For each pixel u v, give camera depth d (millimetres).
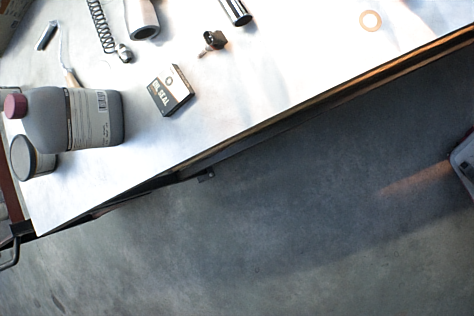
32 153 614
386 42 403
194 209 1571
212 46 480
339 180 1287
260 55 478
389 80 952
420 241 1168
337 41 431
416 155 1150
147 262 1736
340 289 1324
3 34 720
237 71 496
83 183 660
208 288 1594
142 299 1795
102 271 1908
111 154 616
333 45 434
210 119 522
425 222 1155
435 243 1141
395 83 1154
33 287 2361
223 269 1545
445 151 1099
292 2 449
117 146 607
